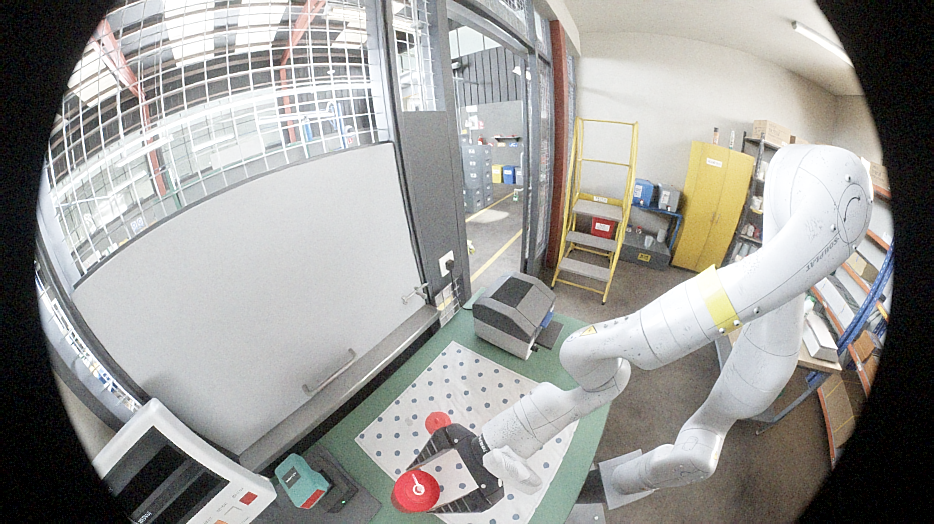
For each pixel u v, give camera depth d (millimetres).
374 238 582
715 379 918
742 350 114
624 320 207
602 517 504
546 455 389
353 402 676
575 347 234
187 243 211
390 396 570
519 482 158
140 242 127
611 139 2415
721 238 1630
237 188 278
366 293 597
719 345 988
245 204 298
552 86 1565
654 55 1509
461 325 816
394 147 552
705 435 152
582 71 2175
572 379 567
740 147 1291
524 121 1499
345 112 7453
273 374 382
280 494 238
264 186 322
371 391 747
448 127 735
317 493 202
